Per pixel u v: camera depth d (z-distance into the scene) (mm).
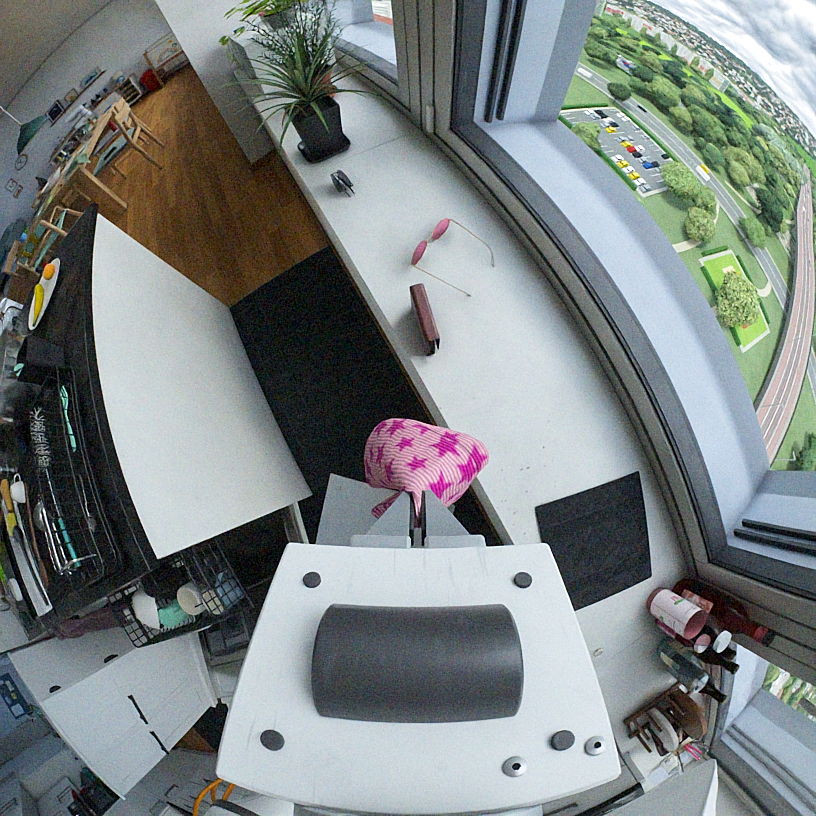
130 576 384
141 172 1490
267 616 83
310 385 1315
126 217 1448
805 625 152
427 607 81
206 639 879
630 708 534
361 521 1258
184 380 774
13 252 746
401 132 657
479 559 107
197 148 1471
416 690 58
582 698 59
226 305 1355
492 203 625
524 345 608
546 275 614
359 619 72
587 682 63
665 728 396
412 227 632
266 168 1418
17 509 392
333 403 1307
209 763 966
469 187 638
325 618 72
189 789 577
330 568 103
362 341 1323
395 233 632
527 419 597
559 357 604
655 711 471
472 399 602
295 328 1335
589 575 567
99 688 460
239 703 57
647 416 533
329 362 1320
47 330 429
